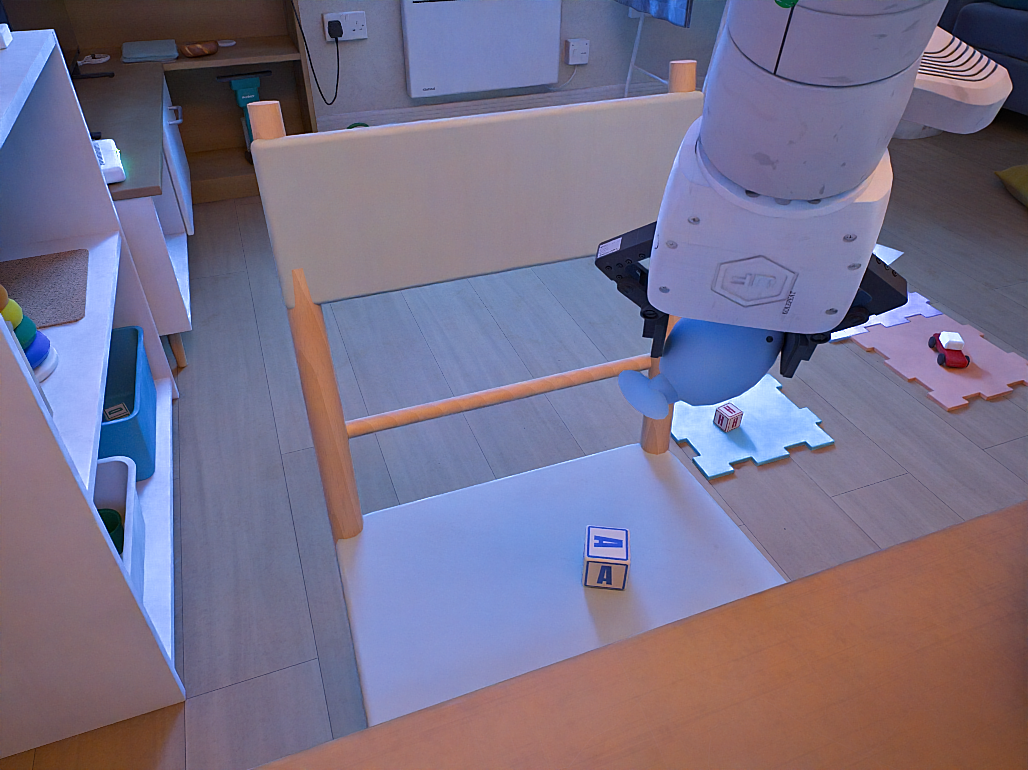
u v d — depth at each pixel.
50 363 0.987
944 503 1.347
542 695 0.265
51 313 1.109
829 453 1.455
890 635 0.286
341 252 0.561
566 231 0.621
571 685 0.269
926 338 1.771
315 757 0.247
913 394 1.609
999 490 1.375
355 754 0.248
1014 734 0.254
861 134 0.263
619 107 0.586
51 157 1.242
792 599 0.299
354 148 0.528
